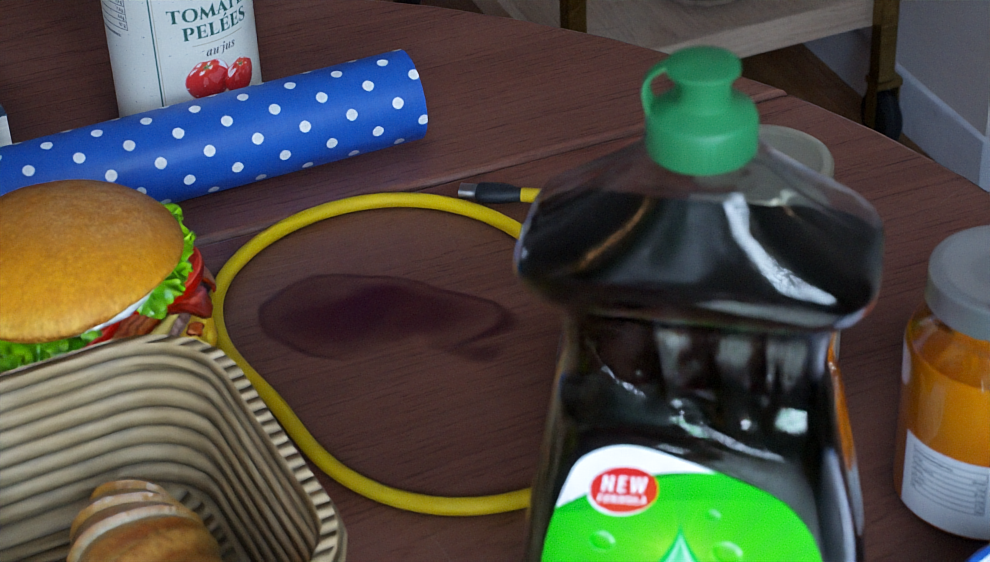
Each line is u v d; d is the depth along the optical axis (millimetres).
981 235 816
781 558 655
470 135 1091
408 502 855
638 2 2446
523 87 1129
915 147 2477
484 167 1068
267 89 1048
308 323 963
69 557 789
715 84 587
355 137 1057
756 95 1114
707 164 595
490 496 854
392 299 976
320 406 916
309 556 765
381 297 978
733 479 643
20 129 1115
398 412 911
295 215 1023
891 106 2435
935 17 2391
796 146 885
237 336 958
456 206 1027
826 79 2609
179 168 1026
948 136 2412
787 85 2601
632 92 1120
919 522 844
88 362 831
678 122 595
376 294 980
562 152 1081
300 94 1047
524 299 974
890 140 1073
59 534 843
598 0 2453
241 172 1041
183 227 919
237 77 1084
